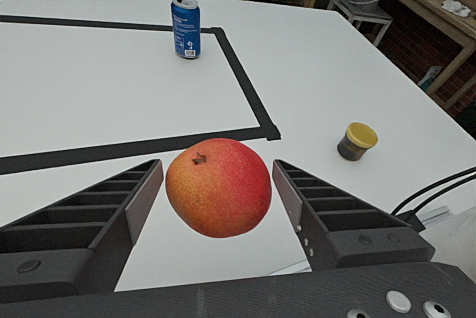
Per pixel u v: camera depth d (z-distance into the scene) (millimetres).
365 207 111
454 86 2162
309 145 512
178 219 352
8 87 419
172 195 143
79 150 380
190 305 54
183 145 434
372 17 1878
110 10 643
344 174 486
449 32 1671
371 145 463
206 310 53
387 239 85
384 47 2731
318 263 92
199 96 523
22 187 328
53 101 424
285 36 800
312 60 744
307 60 736
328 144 529
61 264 64
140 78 512
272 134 505
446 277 69
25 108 402
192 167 140
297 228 112
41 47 498
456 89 2151
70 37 538
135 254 312
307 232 104
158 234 333
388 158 549
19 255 66
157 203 359
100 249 74
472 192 547
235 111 521
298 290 60
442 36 2178
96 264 72
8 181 328
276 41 763
